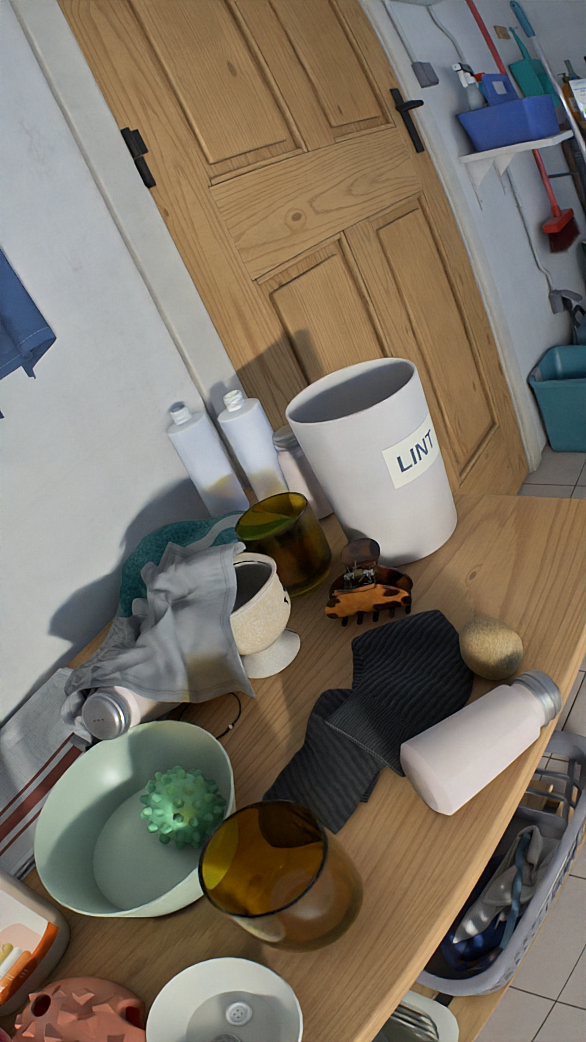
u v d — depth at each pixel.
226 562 0.522
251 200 0.875
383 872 0.352
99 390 0.722
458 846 0.347
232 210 0.850
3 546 0.644
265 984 0.298
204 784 0.415
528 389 1.677
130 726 0.483
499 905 0.679
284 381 0.954
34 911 0.357
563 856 0.585
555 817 0.809
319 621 0.588
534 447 1.680
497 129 1.254
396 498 0.561
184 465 0.787
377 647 0.506
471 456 1.450
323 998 0.289
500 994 0.637
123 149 0.683
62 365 0.682
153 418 0.784
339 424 0.523
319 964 0.311
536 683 0.378
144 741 0.482
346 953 0.311
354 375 0.625
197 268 0.814
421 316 1.244
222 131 0.823
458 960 0.666
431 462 0.566
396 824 0.379
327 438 0.536
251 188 0.873
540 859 0.722
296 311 0.970
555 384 1.575
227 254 0.851
